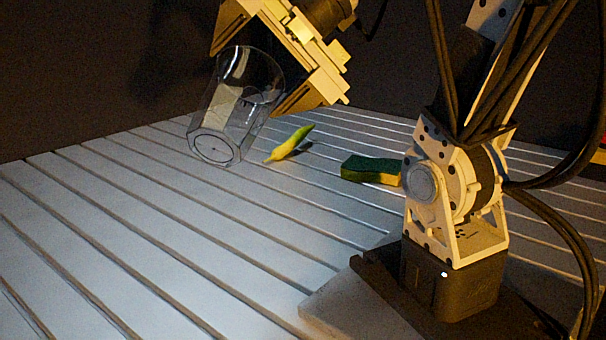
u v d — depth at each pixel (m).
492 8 0.336
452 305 0.442
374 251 0.567
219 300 0.524
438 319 0.455
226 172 0.862
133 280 0.561
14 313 0.510
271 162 0.904
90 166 0.899
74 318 0.501
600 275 0.558
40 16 0.900
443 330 0.441
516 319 0.454
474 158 0.415
